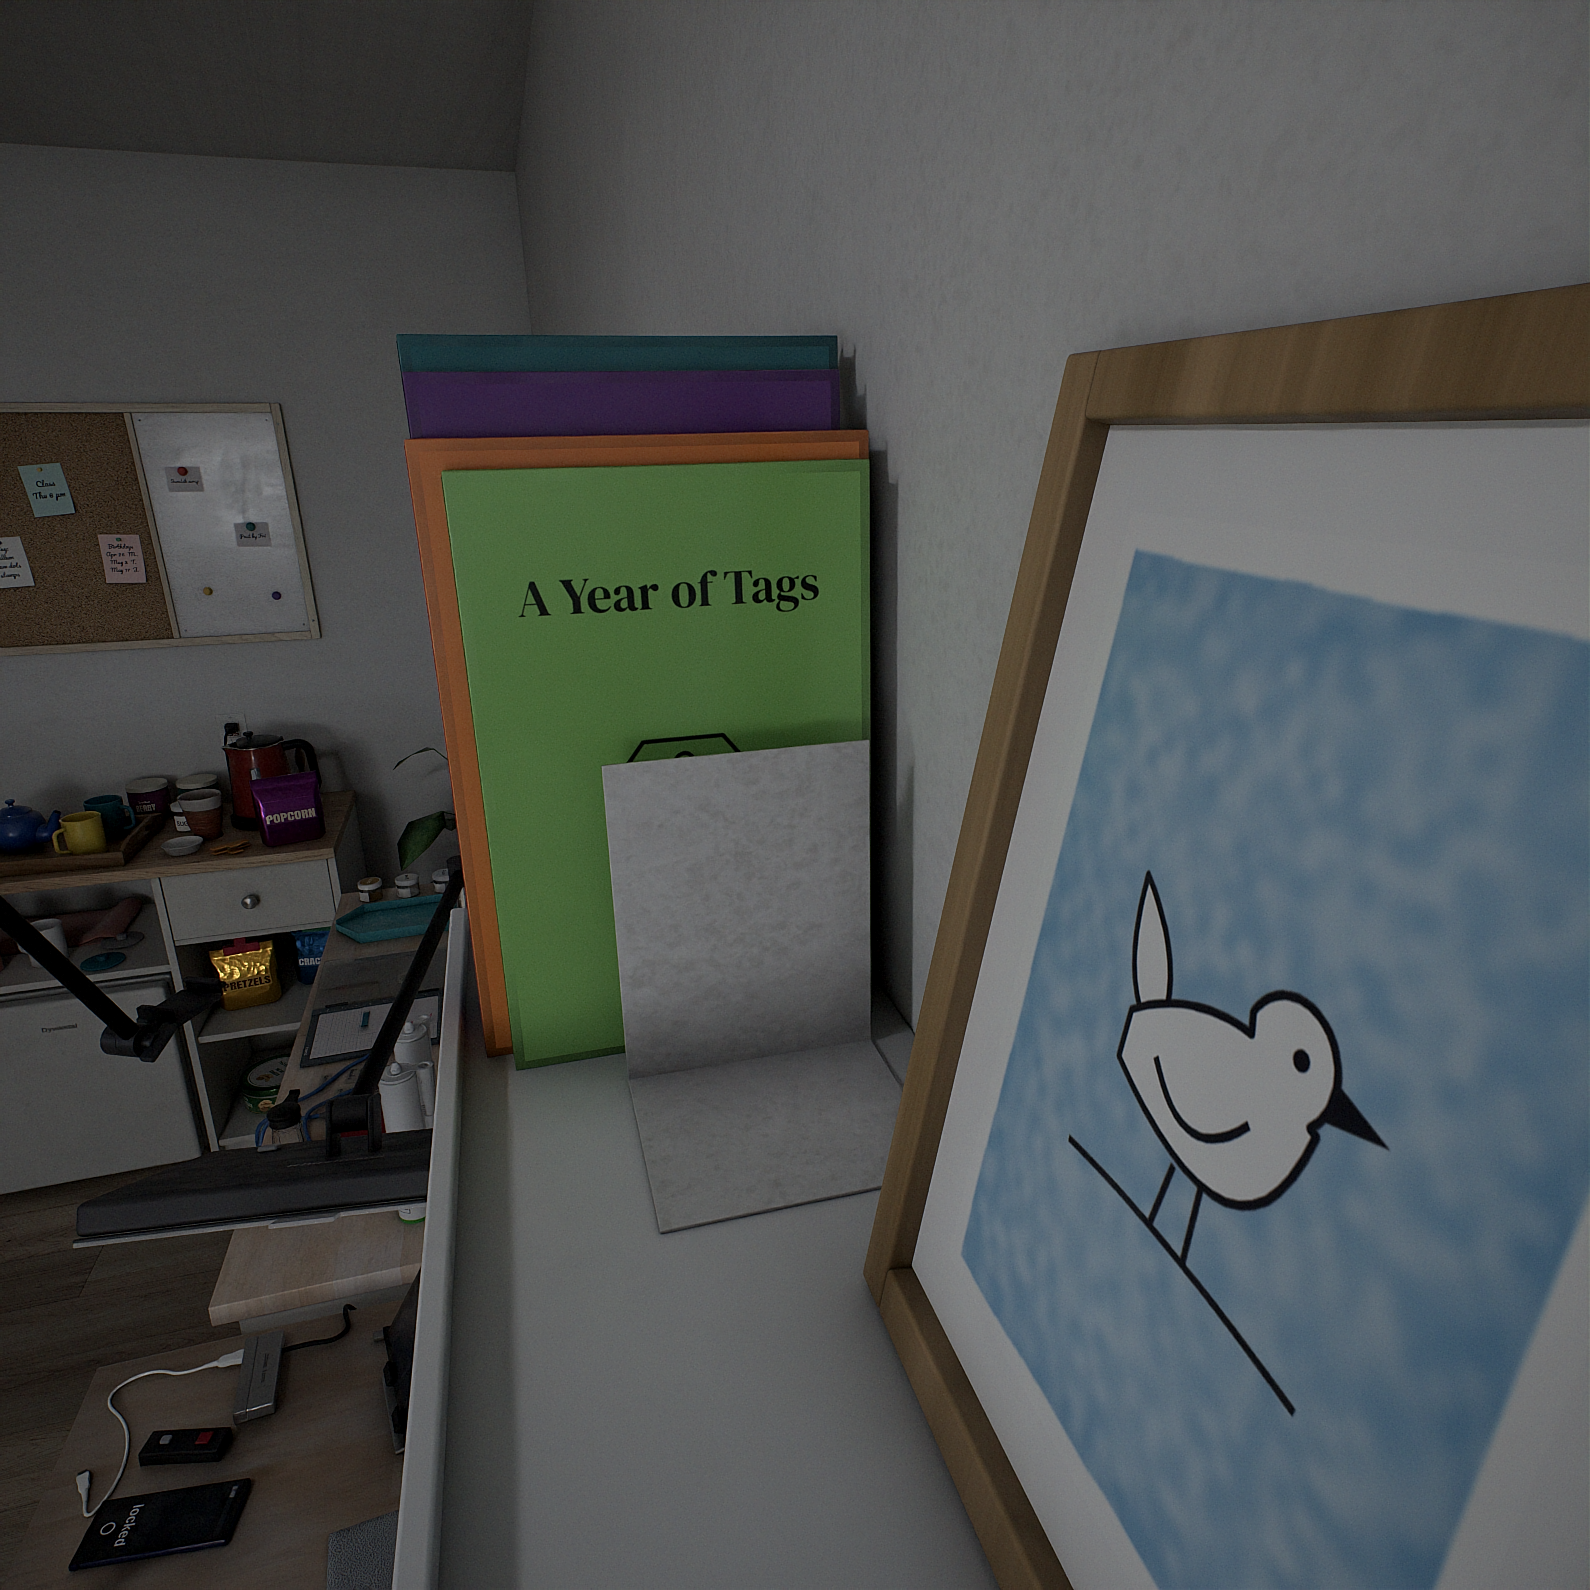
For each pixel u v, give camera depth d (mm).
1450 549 165
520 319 2964
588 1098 427
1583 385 140
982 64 319
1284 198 208
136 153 2655
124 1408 1345
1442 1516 154
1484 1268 150
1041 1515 245
